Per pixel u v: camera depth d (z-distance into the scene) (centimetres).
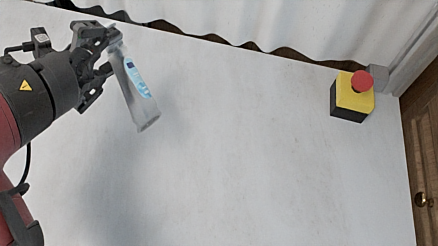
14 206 27.9
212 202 57.1
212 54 74.2
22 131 34.6
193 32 77.3
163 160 61.9
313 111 64.6
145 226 55.9
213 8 71.7
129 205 58.0
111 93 70.9
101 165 62.4
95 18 83.5
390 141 60.1
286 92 67.3
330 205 55.2
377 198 55.1
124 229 56.0
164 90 70.2
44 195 60.3
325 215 54.4
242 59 72.7
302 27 67.8
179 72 72.3
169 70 72.8
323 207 55.1
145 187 59.5
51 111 37.7
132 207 57.8
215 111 66.4
